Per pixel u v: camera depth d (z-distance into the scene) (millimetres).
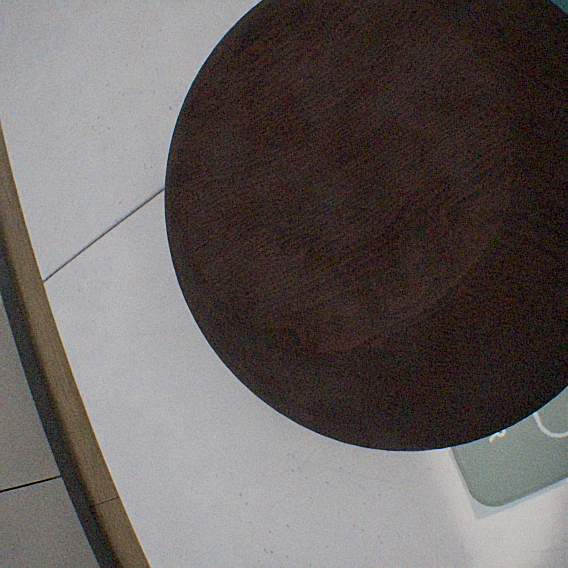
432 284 158
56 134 298
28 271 1647
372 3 167
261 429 240
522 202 150
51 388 1597
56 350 1587
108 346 277
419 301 160
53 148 298
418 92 161
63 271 292
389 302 164
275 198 180
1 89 323
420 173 160
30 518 1295
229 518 246
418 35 161
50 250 297
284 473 235
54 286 295
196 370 254
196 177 193
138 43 274
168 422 261
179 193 196
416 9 161
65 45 299
